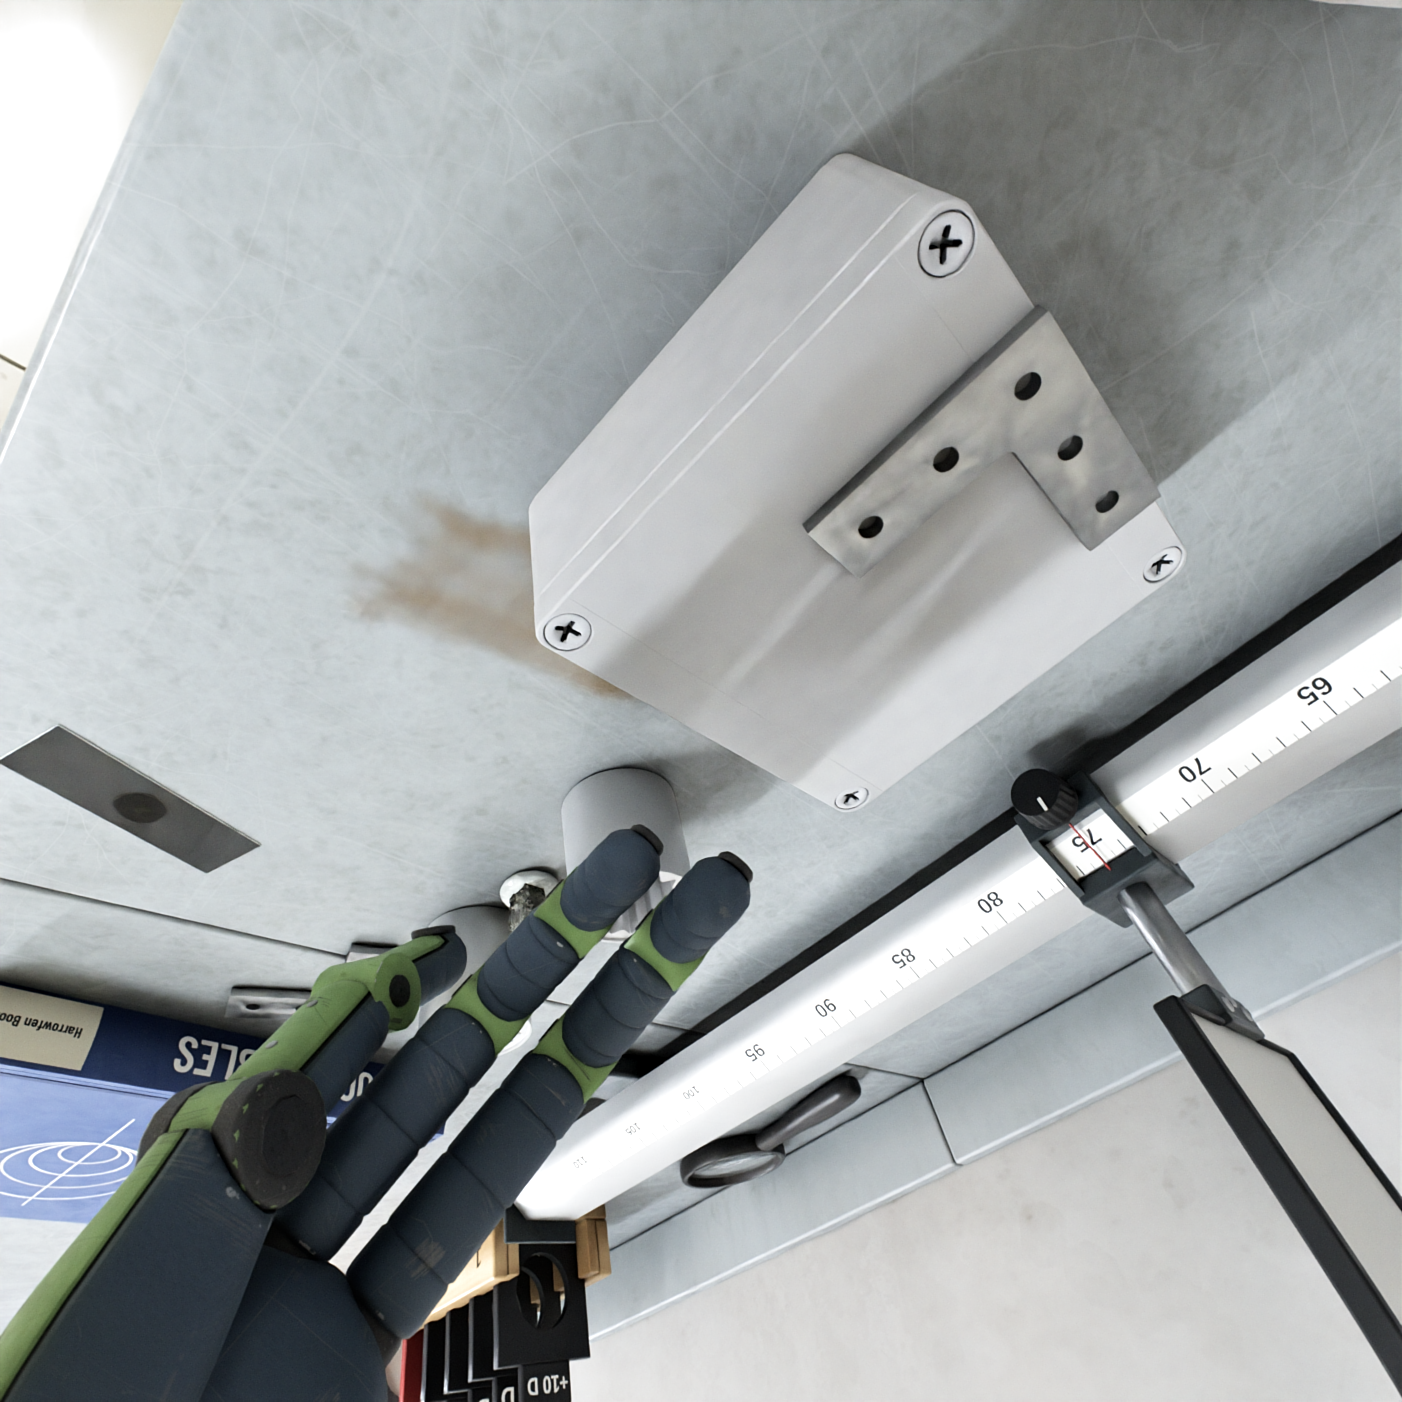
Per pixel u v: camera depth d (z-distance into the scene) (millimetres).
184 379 172
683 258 177
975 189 180
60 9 702
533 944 165
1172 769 305
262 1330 119
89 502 185
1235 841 431
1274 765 297
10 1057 283
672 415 167
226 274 161
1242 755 296
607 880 152
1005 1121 531
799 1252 626
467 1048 161
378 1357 130
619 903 155
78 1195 364
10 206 788
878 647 194
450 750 263
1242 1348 420
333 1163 144
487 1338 549
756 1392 602
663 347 189
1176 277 204
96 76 738
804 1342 592
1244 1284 430
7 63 717
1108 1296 472
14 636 204
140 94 754
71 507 185
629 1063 445
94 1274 102
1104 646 297
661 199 168
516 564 221
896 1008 376
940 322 142
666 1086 426
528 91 151
